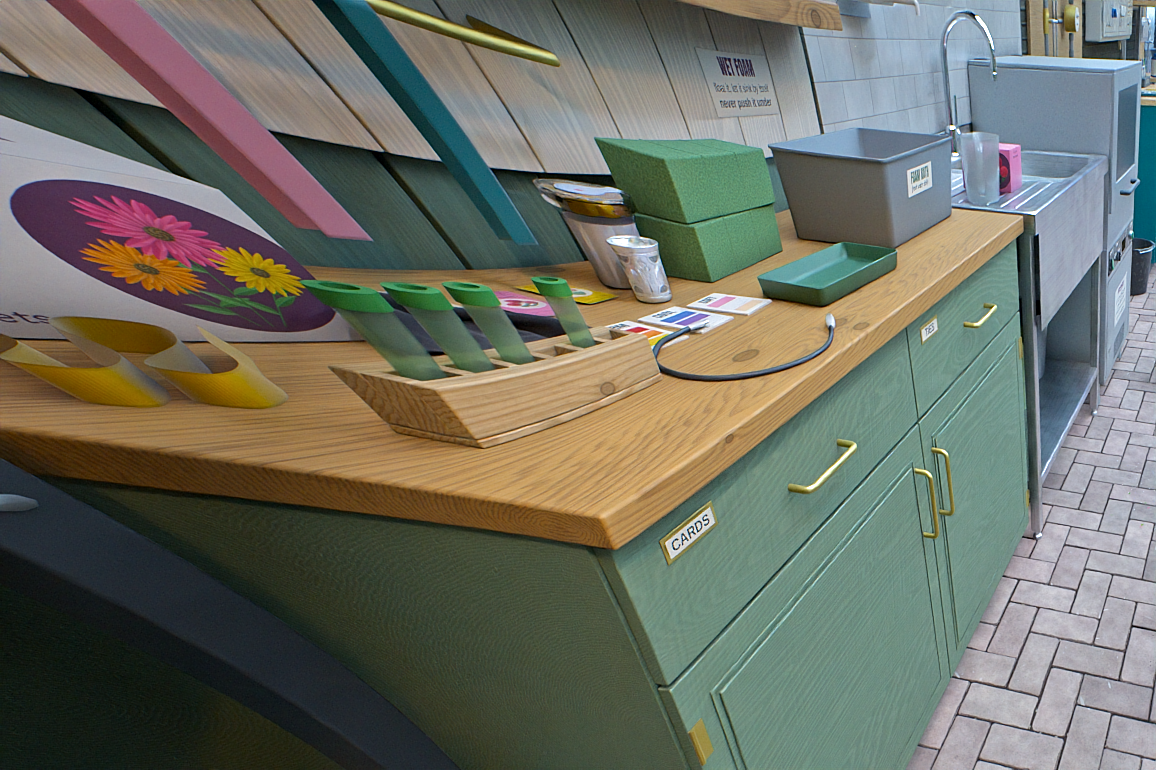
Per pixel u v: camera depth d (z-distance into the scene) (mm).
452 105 1113
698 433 796
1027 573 2159
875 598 1229
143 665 860
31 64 946
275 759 935
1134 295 4449
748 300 1153
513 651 799
